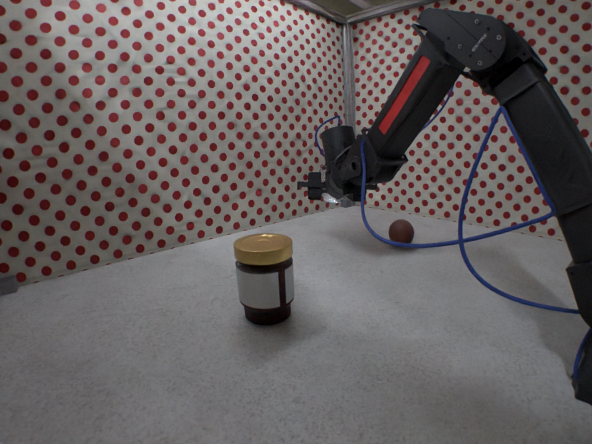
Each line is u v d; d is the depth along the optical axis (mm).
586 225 178
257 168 789
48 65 396
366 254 592
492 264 496
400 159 420
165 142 599
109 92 490
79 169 478
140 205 582
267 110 778
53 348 271
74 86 439
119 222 553
